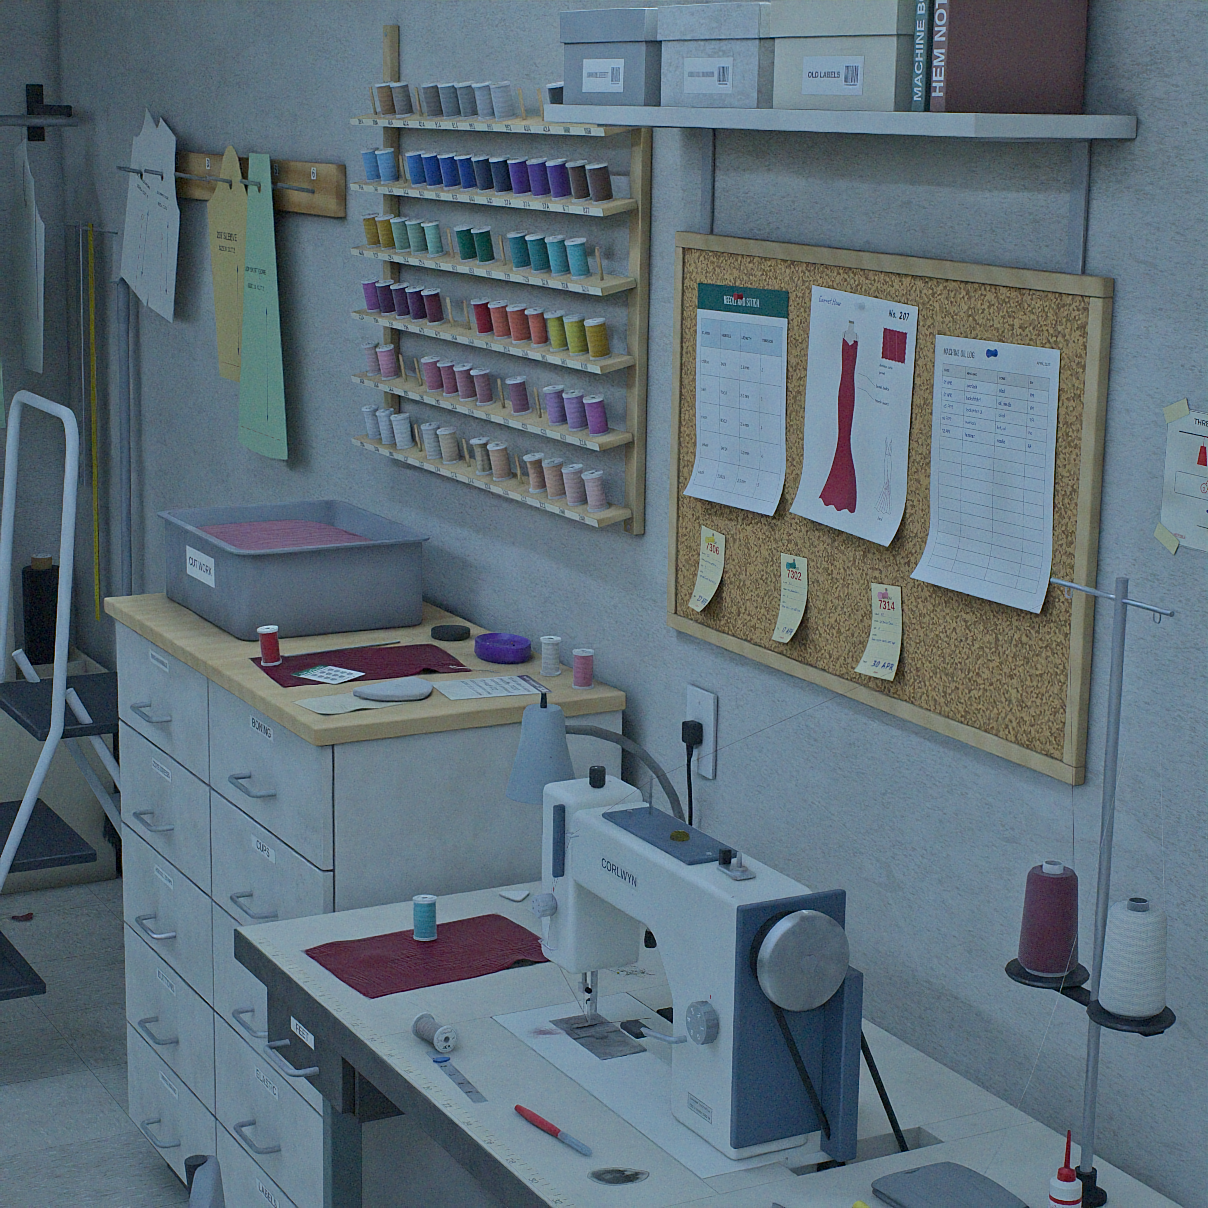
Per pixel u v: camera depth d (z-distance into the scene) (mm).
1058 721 2550
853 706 2912
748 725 3132
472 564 3838
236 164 4510
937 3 2347
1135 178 2391
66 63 5562
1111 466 2459
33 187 5304
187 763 3664
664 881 2504
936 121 2339
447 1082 2619
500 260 3585
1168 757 2420
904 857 2844
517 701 3296
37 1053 4622
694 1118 2490
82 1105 4389
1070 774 2533
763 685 3091
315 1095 3292
